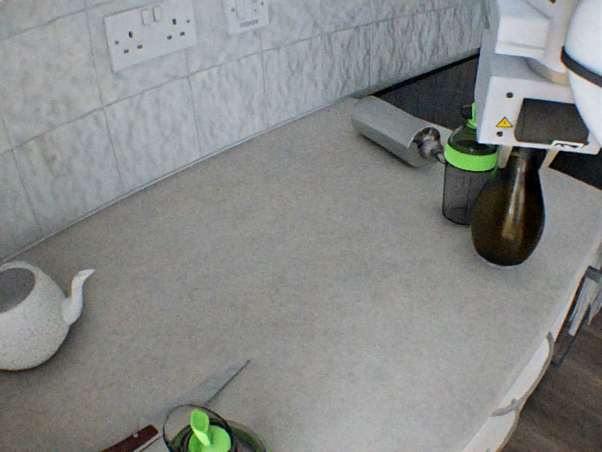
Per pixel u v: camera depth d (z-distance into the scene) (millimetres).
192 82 723
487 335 463
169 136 735
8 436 367
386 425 389
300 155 793
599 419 1248
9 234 589
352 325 488
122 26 586
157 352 465
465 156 546
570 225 606
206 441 228
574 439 1210
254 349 467
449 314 491
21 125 545
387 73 1073
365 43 976
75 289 446
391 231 614
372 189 697
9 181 561
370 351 458
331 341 471
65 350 464
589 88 152
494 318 481
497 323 475
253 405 413
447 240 593
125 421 395
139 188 729
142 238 625
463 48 1283
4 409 393
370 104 792
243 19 727
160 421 389
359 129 817
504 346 449
